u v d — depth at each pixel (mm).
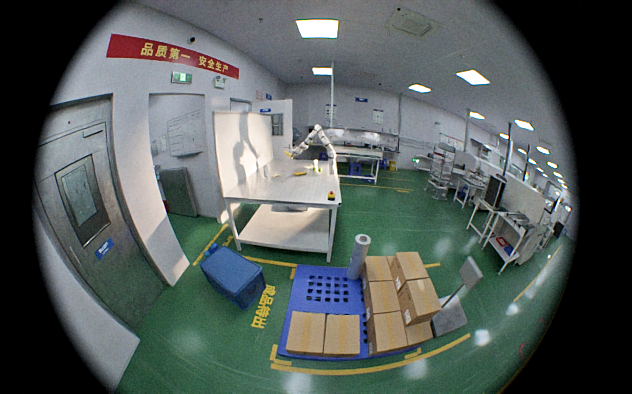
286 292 1526
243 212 2945
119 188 751
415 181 4812
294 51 2427
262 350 929
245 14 935
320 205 1570
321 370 779
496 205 1497
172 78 981
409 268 1106
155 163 2426
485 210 2917
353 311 1183
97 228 718
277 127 5243
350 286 1439
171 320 926
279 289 1556
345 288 1421
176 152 2254
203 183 2475
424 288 897
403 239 2240
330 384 648
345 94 5345
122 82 394
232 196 1661
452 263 1610
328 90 5359
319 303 1282
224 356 794
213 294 1382
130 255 846
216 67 1660
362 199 3491
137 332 558
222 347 872
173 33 596
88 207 1072
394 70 2742
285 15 1108
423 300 807
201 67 1364
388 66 2604
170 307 1059
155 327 752
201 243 2092
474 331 585
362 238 1395
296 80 4897
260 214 2457
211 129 2030
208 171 2195
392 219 2761
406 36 1148
